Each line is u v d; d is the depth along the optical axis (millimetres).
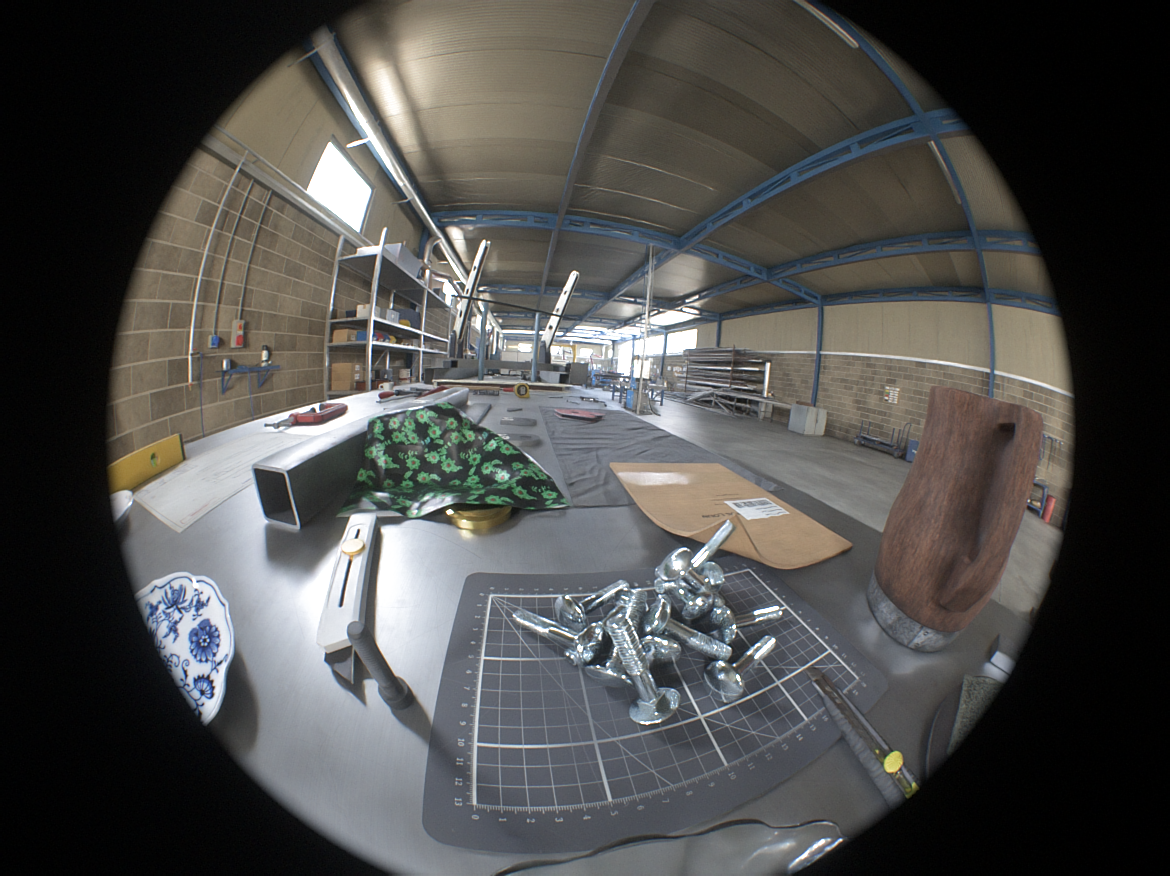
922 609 72
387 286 3629
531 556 212
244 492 172
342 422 557
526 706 89
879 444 5324
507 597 161
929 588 72
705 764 57
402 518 231
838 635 111
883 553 127
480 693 91
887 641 88
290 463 164
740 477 423
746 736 67
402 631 116
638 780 54
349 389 2668
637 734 77
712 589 153
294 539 150
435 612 137
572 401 1268
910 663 60
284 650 62
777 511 302
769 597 163
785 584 174
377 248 2361
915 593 81
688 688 101
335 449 233
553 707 90
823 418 6992
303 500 173
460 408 895
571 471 412
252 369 1231
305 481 178
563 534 249
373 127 1425
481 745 64
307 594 108
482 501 264
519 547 222
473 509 253
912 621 77
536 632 128
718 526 194
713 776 50
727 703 88
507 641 126
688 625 145
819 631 120
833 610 137
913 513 105
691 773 54
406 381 3907
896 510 126
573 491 344
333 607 100
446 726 69
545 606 158
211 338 754
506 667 109
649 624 120
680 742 71
